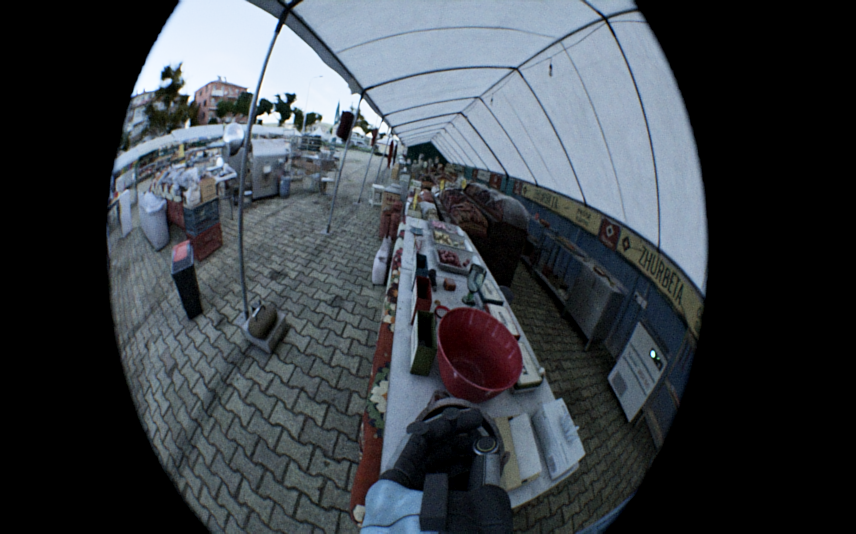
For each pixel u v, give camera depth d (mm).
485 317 620
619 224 1791
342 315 1712
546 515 350
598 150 1553
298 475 563
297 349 1260
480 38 1349
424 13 1008
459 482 283
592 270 1856
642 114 484
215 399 600
